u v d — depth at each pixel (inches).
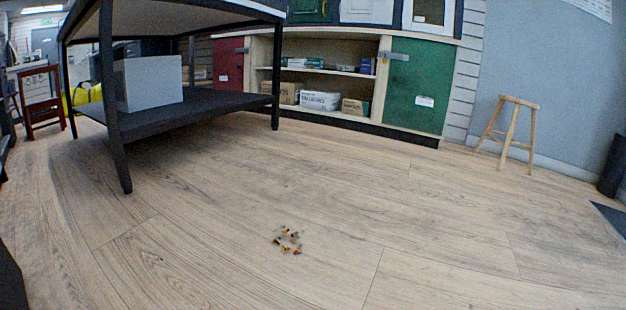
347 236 23.69
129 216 22.53
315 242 22.62
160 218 23.28
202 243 20.84
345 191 32.51
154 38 59.99
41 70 43.21
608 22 21.89
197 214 24.99
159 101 38.68
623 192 26.64
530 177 40.89
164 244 19.75
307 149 47.15
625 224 18.38
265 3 59.15
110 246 17.66
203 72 82.98
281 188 32.20
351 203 29.71
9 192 19.30
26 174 25.47
